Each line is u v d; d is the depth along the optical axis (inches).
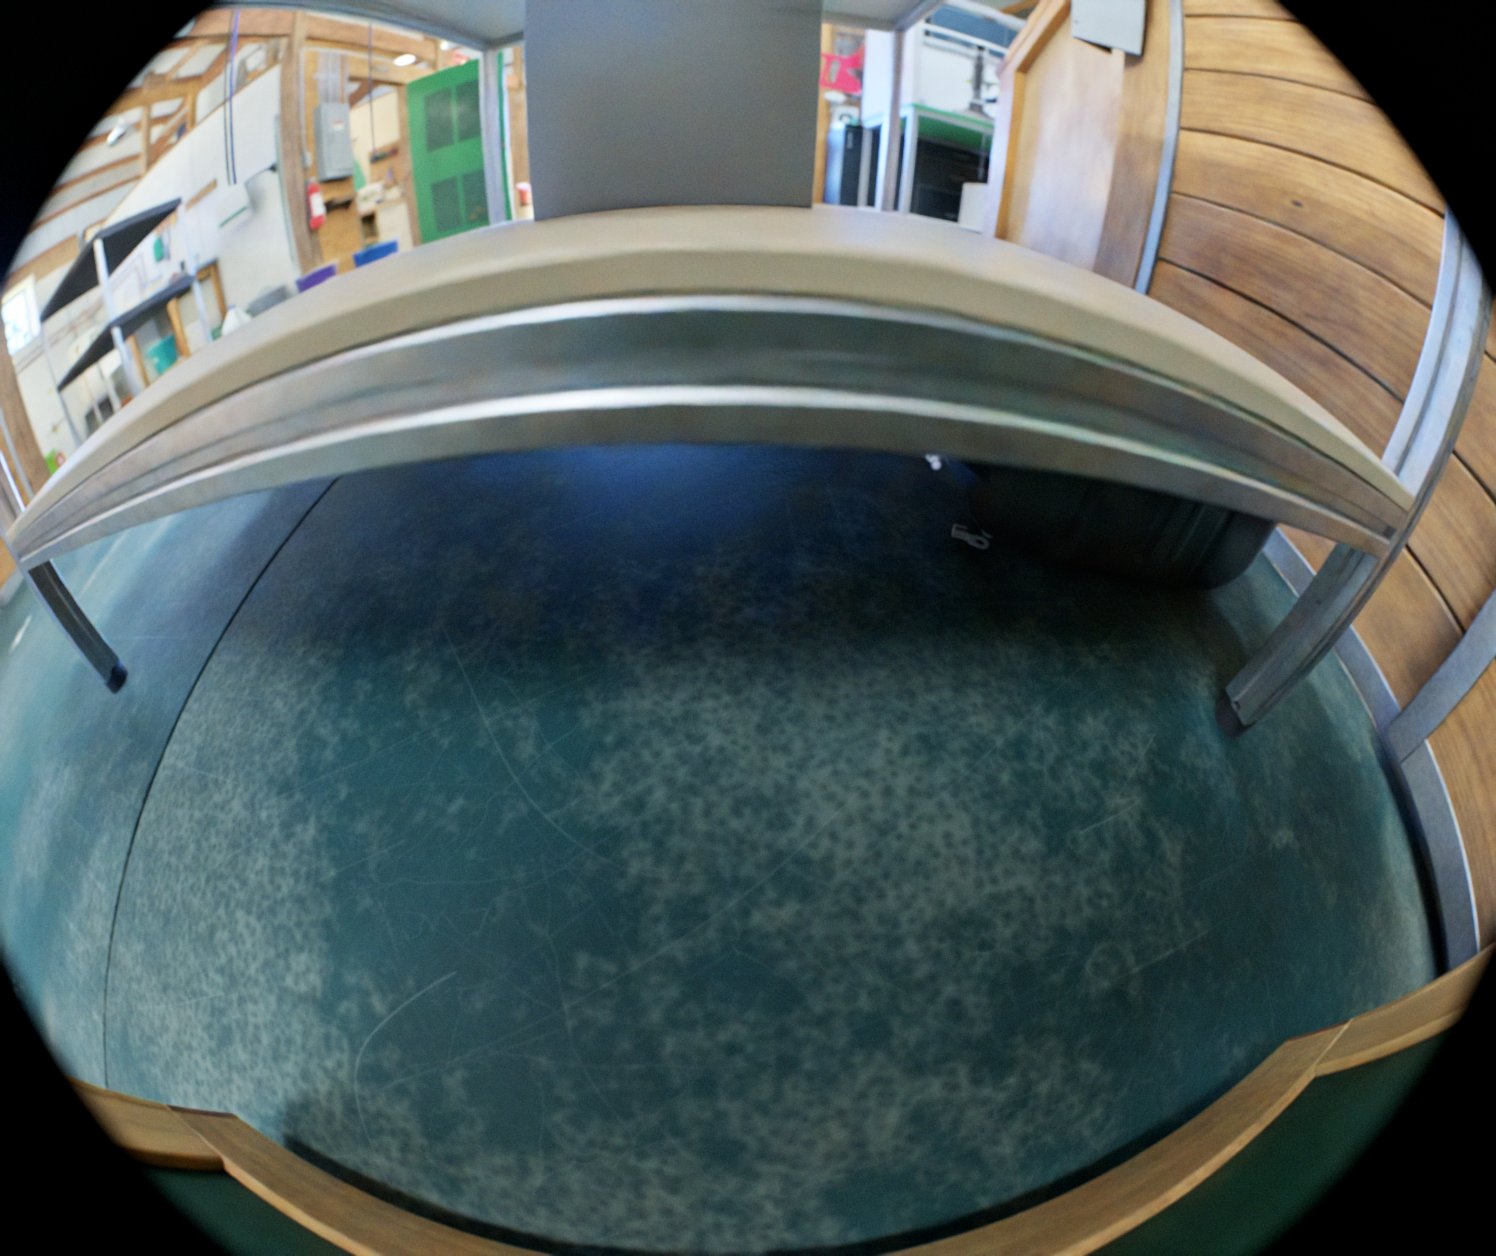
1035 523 13.16
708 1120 5.47
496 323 3.41
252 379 3.23
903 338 3.62
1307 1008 4.15
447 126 94.98
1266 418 3.51
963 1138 4.93
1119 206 20.97
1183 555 12.93
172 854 6.44
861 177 94.74
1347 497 3.95
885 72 62.56
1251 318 14.49
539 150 12.97
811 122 12.75
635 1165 4.76
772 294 3.42
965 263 3.34
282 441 4.08
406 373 3.61
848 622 12.88
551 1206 3.92
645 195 15.04
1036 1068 5.64
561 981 7.00
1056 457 4.35
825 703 11.20
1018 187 37.82
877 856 8.82
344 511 16.51
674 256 3.15
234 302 76.68
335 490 17.75
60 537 3.70
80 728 7.56
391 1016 5.88
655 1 8.30
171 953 4.67
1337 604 6.22
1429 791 4.94
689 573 13.97
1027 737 10.55
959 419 4.14
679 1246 3.62
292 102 38.98
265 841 7.62
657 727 10.68
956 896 8.19
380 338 3.32
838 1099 5.72
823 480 17.46
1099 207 27.43
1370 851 6.24
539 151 13.00
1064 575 14.55
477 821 8.92
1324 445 3.48
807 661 12.00
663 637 12.39
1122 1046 5.51
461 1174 3.99
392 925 7.14
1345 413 10.14
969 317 3.45
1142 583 14.54
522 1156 4.56
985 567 14.59
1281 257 10.50
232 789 8.25
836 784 9.87
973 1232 2.91
